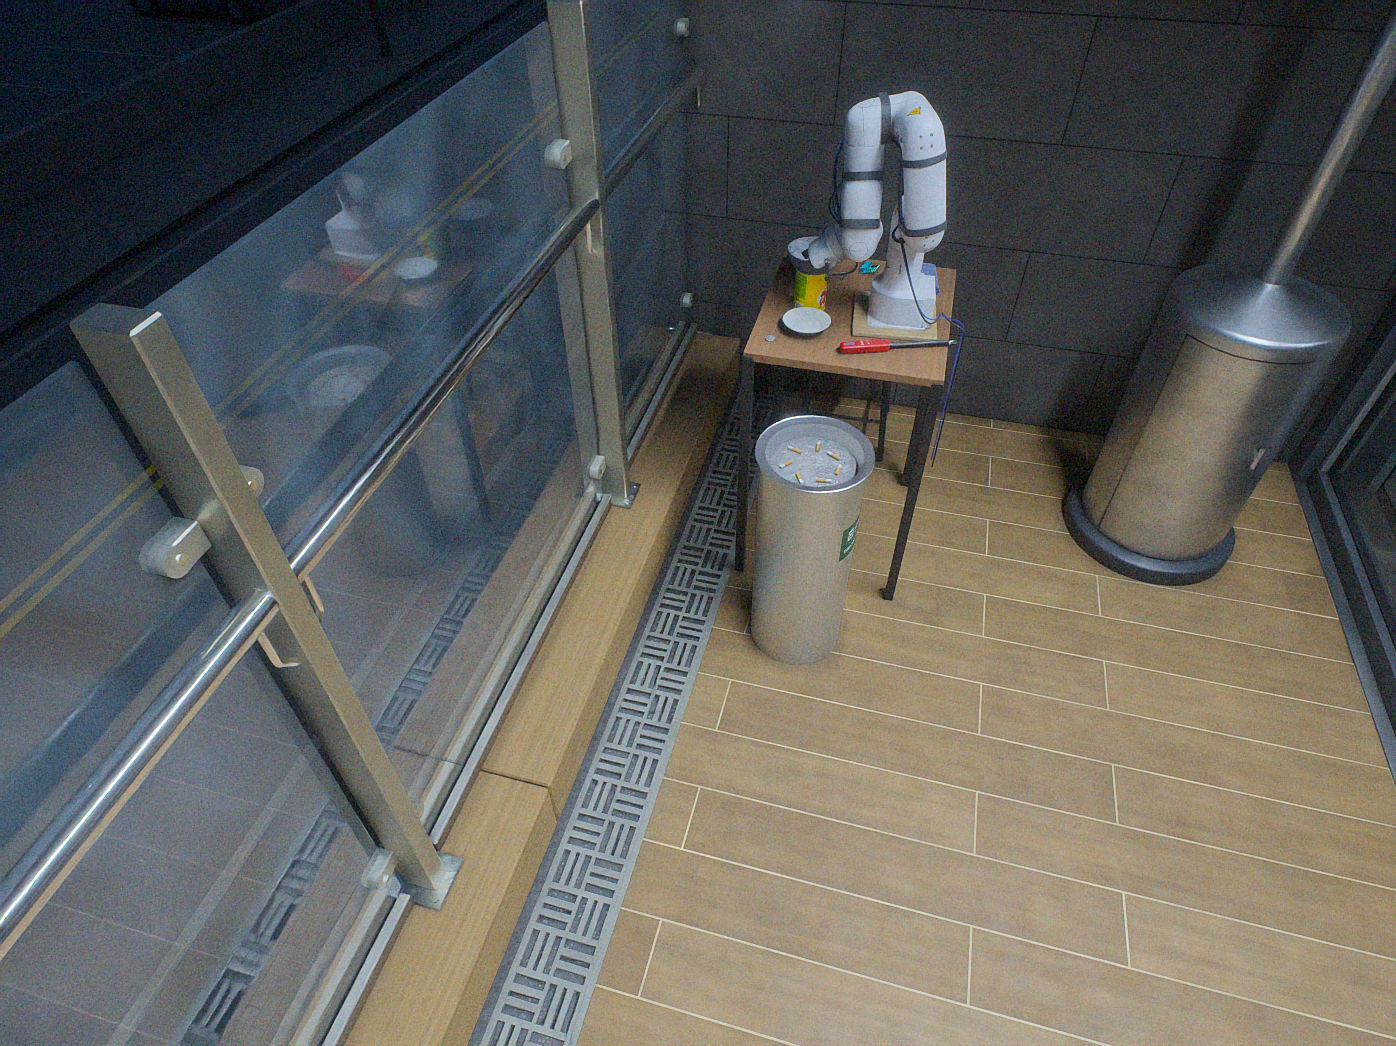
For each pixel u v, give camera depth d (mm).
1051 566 2382
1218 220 2255
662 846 1823
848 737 2005
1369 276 2249
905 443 2774
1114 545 2356
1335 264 2251
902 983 1625
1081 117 2176
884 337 1911
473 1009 1536
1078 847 1810
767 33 2238
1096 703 2063
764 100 2355
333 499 1091
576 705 1870
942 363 1840
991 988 1617
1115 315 2504
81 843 785
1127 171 2233
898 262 1842
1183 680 2107
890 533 2482
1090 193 2294
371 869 1466
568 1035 1569
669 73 2374
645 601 2256
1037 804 1880
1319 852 1795
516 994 1631
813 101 2323
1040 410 2787
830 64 2248
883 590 2327
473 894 1580
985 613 2266
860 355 1866
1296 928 1687
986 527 2495
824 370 1857
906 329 1920
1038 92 2163
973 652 2175
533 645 1934
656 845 1825
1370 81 1612
